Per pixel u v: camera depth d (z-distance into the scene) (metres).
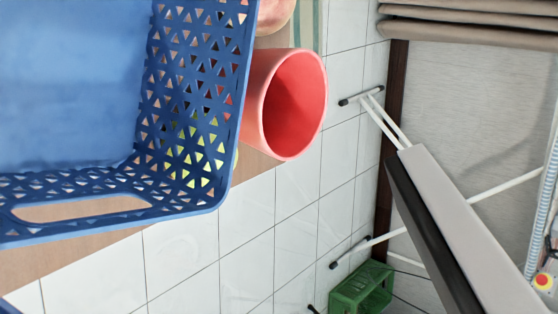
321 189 2.277
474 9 2.023
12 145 0.390
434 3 2.102
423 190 0.064
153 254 1.577
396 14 2.216
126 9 0.439
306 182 2.167
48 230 0.315
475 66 2.280
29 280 0.433
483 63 2.258
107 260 1.446
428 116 2.466
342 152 2.349
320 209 2.310
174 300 1.698
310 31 1.933
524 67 2.166
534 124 2.202
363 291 2.554
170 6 0.446
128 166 0.467
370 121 2.494
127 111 0.463
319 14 1.953
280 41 0.619
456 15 2.072
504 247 2.421
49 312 1.338
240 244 1.907
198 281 1.770
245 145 0.612
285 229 2.122
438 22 2.280
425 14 2.141
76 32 0.409
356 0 2.147
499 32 2.024
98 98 0.437
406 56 2.437
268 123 0.566
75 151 0.432
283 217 2.091
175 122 0.488
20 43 0.377
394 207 2.707
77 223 0.334
